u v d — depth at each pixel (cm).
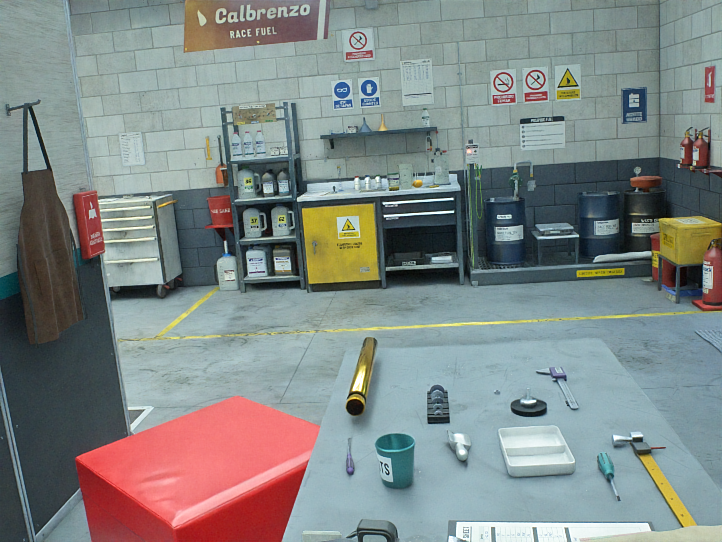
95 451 208.5
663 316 495.2
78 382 305.2
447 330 503.6
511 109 655.9
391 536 101.2
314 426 214.5
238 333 536.9
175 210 705.2
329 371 438.0
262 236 671.9
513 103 654.1
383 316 553.1
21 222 254.1
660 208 619.1
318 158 681.4
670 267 568.0
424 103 661.1
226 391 417.0
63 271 280.1
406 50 652.7
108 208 655.4
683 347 429.4
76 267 309.6
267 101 674.1
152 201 649.8
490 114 658.6
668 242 535.2
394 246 693.5
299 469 190.6
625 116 647.7
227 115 680.0
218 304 634.1
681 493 114.9
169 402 406.0
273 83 669.7
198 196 699.7
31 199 260.5
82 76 684.2
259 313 591.5
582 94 647.5
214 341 520.7
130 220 655.2
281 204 666.4
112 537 196.4
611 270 614.2
